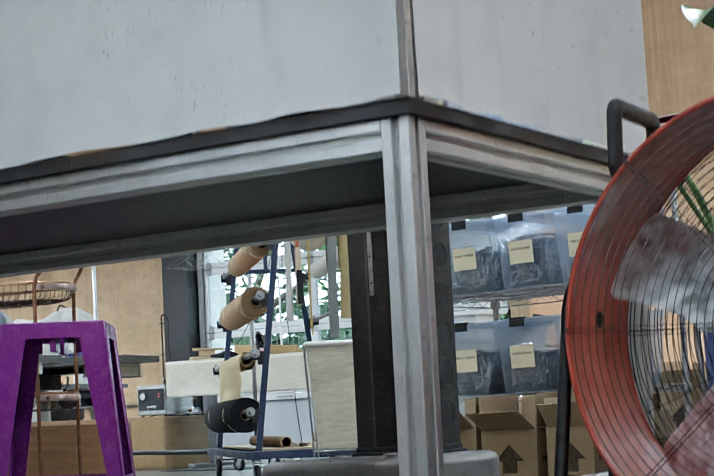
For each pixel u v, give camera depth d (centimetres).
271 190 281.0
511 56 241.1
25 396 444.4
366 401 363.6
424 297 216.8
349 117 220.7
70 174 249.7
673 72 1315.8
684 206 1182.9
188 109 234.4
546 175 250.3
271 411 1506.0
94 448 611.9
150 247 336.4
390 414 359.8
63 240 337.8
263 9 229.1
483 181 283.1
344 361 660.1
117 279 1624.5
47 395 516.3
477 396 617.8
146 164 241.3
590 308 230.9
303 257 1495.5
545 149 251.3
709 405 225.9
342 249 854.9
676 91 1313.4
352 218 309.5
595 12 267.3
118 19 243.7
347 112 221.0
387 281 362.5
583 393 224.4
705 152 237.5
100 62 244.2
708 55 1299.8
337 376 659.6
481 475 346.4
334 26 222.0
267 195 286.9
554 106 250.8
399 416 214.4
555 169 253.4
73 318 539.0
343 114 221.3
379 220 304.9
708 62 1299.5
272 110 226.6
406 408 214.1
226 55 231.4
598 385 230.1
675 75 1314.7
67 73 247.1
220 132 232.7
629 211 233.0
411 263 215.0
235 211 306.1
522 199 289.9
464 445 583.9
